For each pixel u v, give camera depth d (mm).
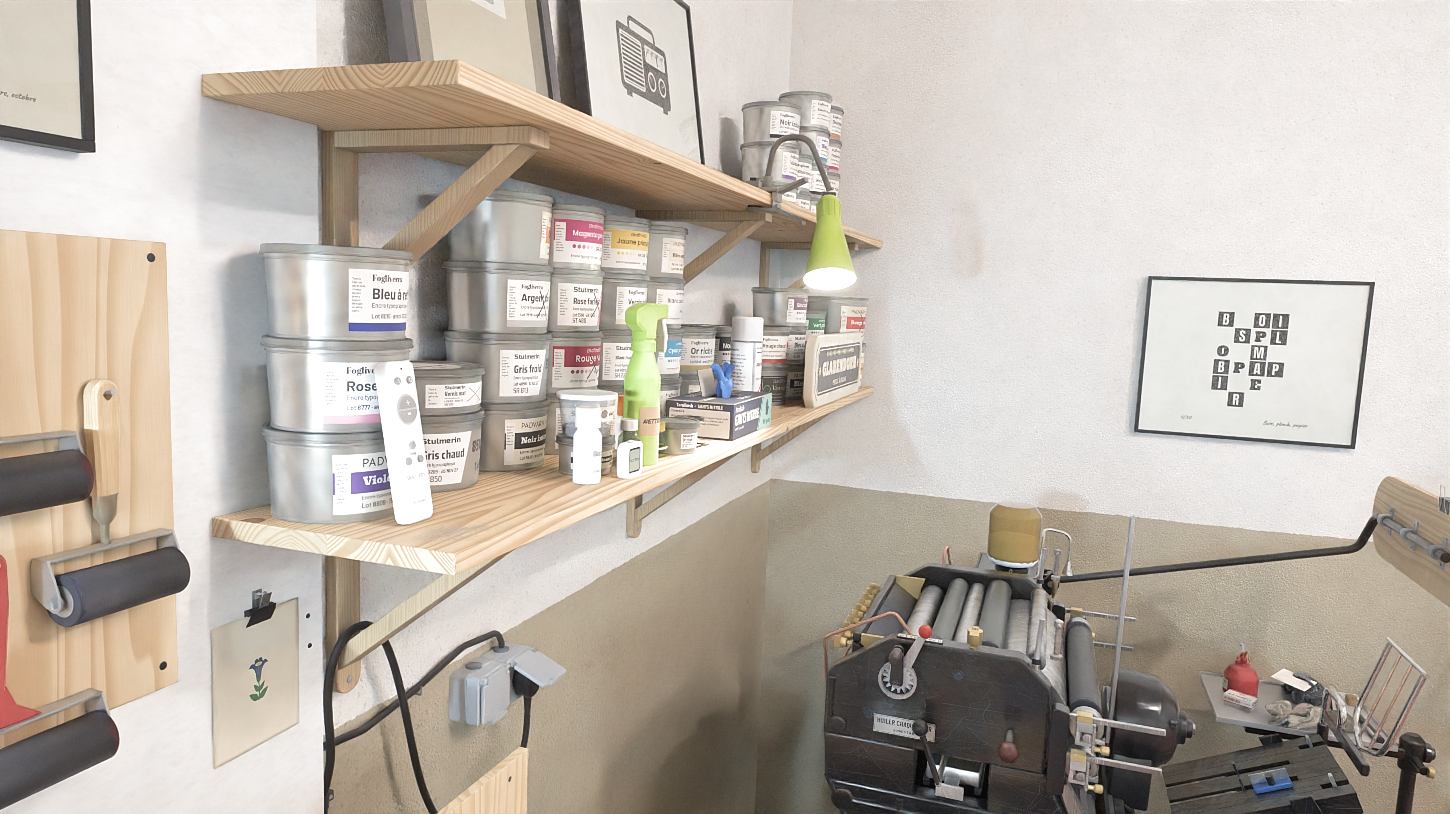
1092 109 2435
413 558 824
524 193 1153
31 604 734
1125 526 2504
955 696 1497
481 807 1044
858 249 2677
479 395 1091
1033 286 2526
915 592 1951
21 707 718
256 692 969
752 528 2695
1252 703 2134
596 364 1360
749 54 2353
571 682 1691
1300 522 2363
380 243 1127
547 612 1587
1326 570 2353
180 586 811
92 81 741
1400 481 1862
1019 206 2519
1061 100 2458
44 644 746
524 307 1176
